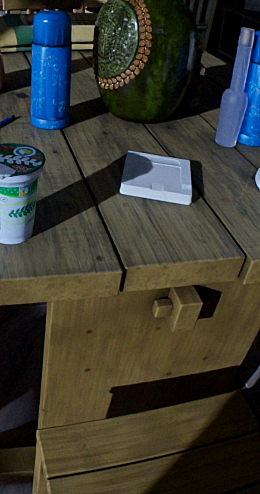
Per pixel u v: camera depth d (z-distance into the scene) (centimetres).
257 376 121.1
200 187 61.6
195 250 50.2
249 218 55.2
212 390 85.0
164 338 72.5
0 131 77.4
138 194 59.2
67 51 70.2
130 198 59.4
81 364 74.6
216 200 58.8
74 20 139.0
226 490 55.3
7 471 96.1
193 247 50.7
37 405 118.8
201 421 65.2
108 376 77.6
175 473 58.5
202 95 93.8
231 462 58.8
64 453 62.6
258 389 117.4
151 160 65.0
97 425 66.3
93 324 68.7
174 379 80.6
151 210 57.0
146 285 50.2
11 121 80.9
